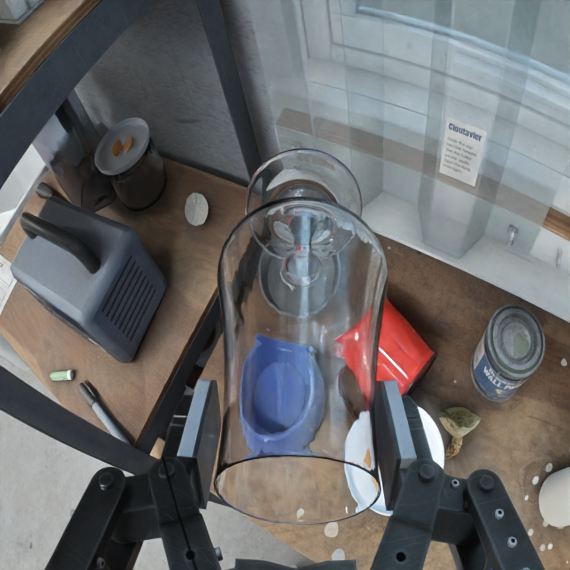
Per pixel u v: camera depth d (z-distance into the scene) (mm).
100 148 712
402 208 564
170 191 779
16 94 272
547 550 433
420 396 572
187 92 714
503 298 607
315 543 513
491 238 518
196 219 729
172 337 642
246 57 576
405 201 568
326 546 508
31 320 716
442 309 621
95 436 485
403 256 673
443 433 542
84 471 1451
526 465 493
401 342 524
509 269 494
